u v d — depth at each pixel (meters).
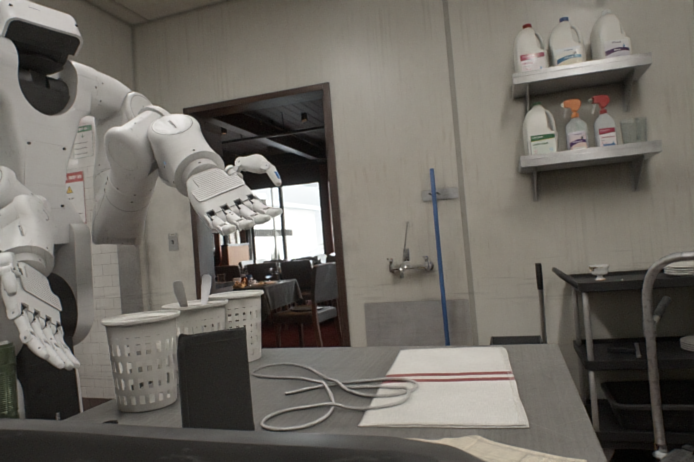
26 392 0.854
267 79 3.179
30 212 0.699
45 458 0.286
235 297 0.982
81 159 3.617
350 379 0.813
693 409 2.074
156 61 3.430
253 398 0.754
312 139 9.315
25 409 0.853
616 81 2.547
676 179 2.497
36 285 0.648
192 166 0.724
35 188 0.892
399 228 2.916
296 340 6.012
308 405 0.683
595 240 2.608
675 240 2.496
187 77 3.355
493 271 2.759
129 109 1.084
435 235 2.748
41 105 0.906
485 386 0.707
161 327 0.741
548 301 2.674
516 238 2.725
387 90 2.946
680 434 2.057
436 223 2.742
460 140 2.818
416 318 2.876
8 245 0.661
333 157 3.030
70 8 2.973
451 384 0.733
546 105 2.686
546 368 0.783
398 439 0.242
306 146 9.222
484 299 2.771
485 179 2.776
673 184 2.501
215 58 3.292
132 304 3.347
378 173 2.957
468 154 2.804
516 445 0.512
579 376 2.567
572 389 0.671
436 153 2.857
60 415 0.906
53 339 0.616
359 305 2.985
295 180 10.390
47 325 0.632
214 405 0.595
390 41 2.944
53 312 0.653
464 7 2.819
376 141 2.963
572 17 2.649
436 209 2.745
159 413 0.715
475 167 2.792
